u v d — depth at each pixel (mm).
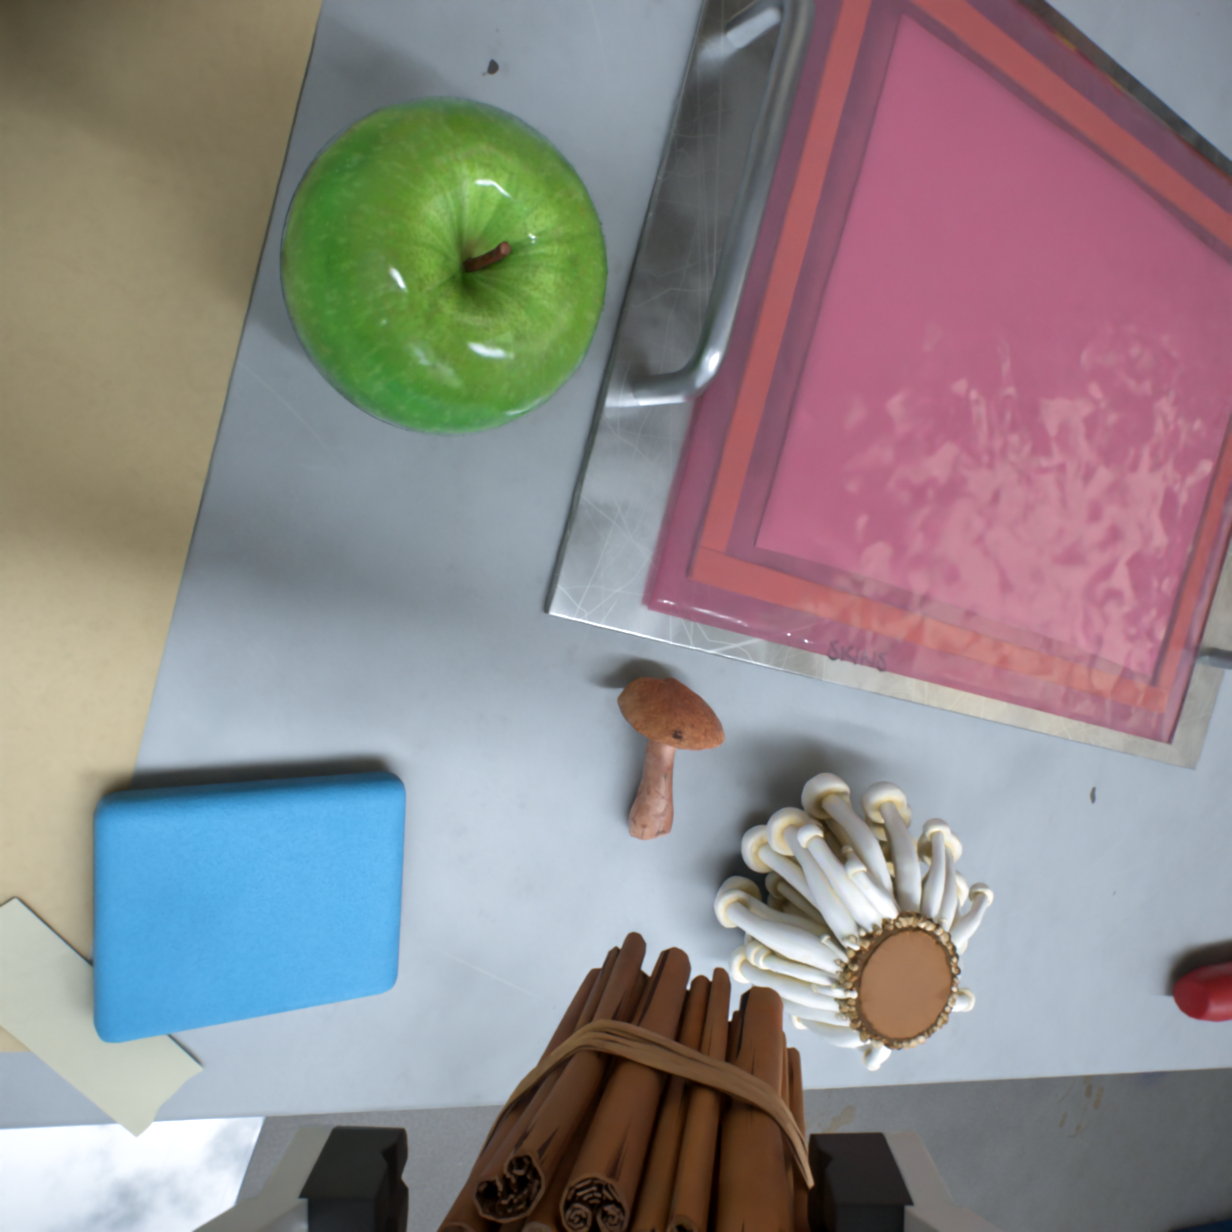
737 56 315
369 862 285
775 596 353
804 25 279
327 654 285
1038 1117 2066
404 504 289
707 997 192
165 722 267
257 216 257
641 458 321
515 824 324
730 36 311
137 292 247
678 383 292
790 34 279
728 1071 148
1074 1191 2180
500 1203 108
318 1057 304
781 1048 174
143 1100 278
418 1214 1368
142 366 250
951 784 426
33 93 230
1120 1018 521
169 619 262
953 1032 454
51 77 231
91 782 259
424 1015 319
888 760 405
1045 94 378
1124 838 496
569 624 322
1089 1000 504
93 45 234
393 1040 315
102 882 252
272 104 255
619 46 299
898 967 313
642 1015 162
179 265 250
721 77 313
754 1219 107
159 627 261
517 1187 108
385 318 212
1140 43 410
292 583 277
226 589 269
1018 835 454
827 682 381
